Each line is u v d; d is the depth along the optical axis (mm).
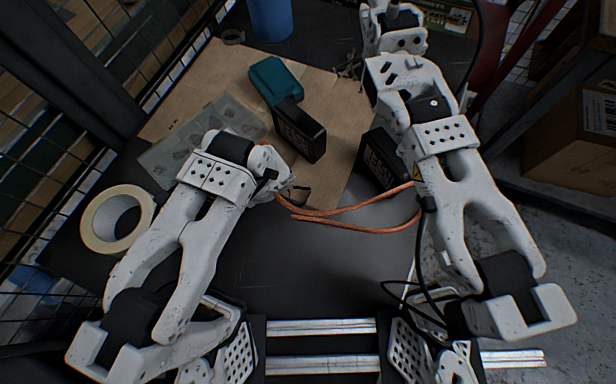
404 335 376
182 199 214
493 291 183
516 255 191
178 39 695
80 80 453
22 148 477
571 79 759
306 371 384
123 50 523
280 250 468
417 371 368
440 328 240
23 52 380
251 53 633
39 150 502
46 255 478
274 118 497
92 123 513
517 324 171
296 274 453
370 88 256
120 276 192
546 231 1355
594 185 1155
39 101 597
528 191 1238
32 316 826
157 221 207
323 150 504
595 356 1156
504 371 1147
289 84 546
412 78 241
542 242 1336
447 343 309
